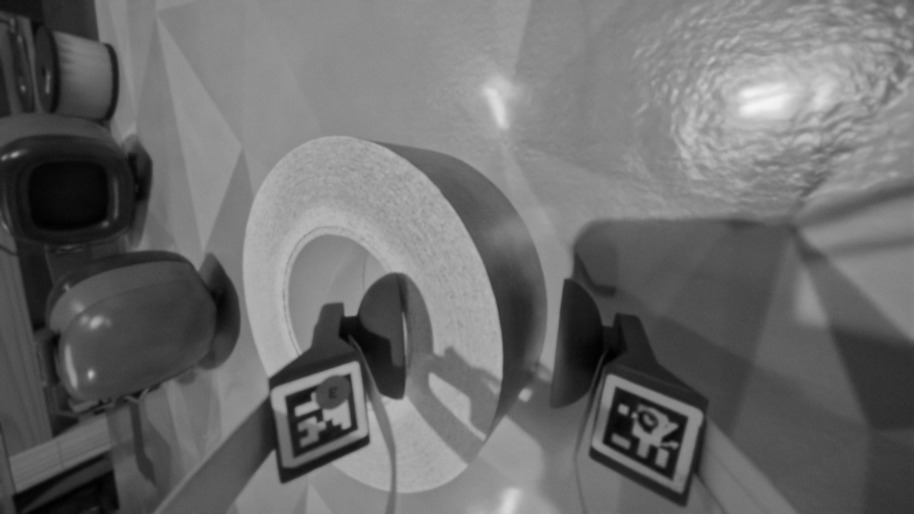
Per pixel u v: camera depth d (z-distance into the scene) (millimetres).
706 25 100
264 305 162
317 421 74
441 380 112
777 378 103
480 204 117
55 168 277
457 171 127
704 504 118
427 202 105
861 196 89
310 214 135
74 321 198
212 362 309
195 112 263
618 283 122
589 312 98
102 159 281
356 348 96
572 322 93
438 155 137
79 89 316
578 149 123
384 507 209
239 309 270
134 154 323
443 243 104
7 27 1596
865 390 93
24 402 509
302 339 156
